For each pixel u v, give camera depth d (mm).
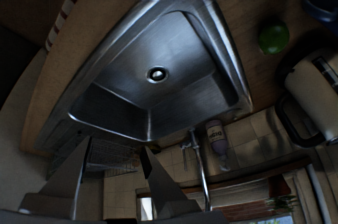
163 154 721
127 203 746
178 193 90
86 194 841
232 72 303
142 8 173
